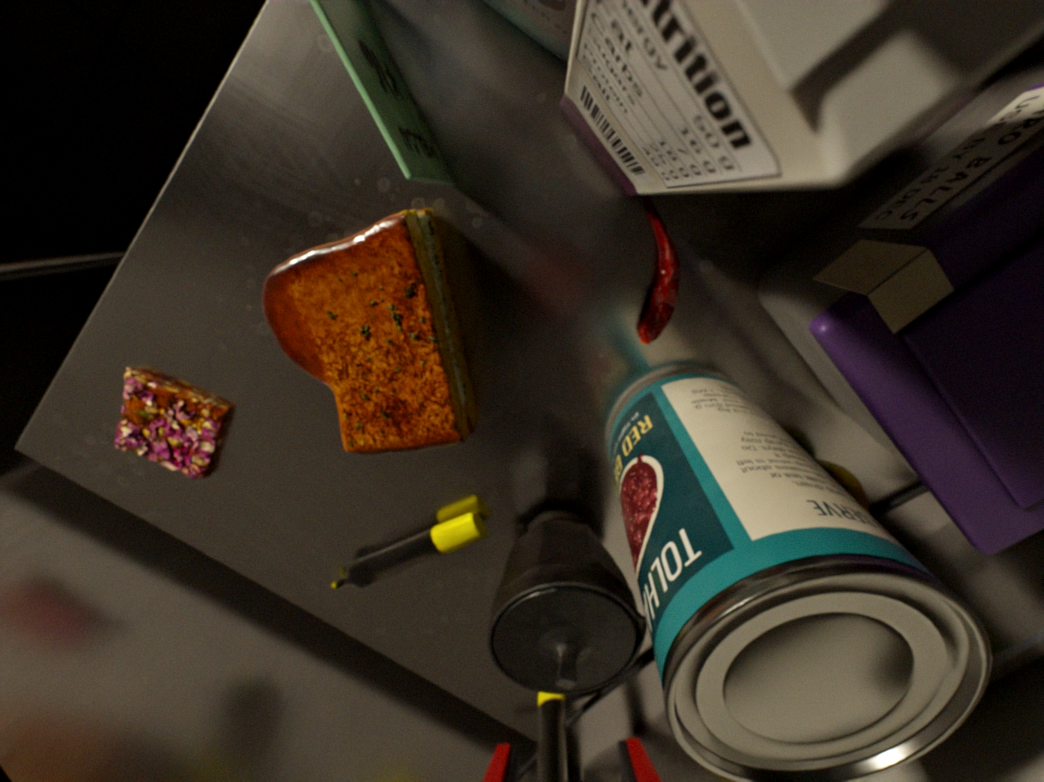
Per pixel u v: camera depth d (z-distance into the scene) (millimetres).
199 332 272
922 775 285
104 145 986
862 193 240
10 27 902
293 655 349
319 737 324
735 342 279
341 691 355
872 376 175
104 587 300
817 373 273
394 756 349
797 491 165
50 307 412
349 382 234
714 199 249
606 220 252
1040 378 173
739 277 265
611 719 410
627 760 96
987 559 304
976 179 176
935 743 157
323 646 369
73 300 433
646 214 251
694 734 161
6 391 340
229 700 304
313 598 352
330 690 350
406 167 164
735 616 140
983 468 191
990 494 196
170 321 270
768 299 247
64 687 257
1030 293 160
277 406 291
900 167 230
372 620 362
